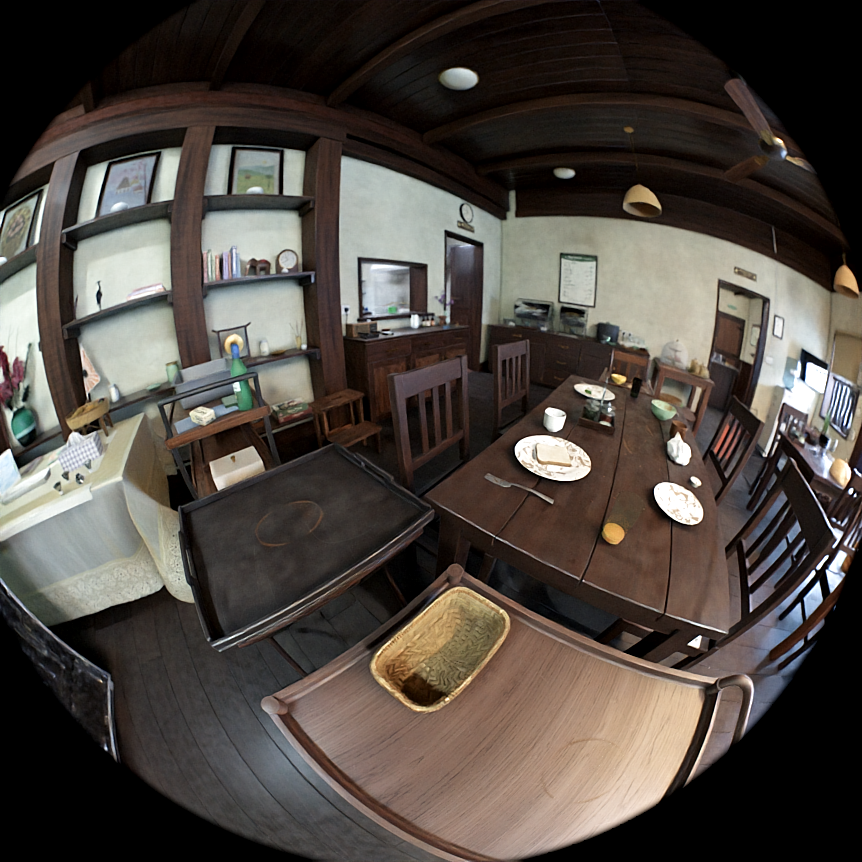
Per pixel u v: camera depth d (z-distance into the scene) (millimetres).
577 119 1142
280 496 576
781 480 232
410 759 125
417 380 909
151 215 797
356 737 154
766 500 282
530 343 3528
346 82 930
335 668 250
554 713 163
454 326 2968
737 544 354
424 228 2633
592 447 775
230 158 1022
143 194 679
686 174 1061
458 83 980
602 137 1263
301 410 2012
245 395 898
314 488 614
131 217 671
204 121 610
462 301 4096
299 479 643
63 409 577
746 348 2955
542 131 1527
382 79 978
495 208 3310
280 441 2154
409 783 86
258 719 361
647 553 366
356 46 558
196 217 960
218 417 858
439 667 266
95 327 790
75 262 492
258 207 1372
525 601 927
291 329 1976
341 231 1983
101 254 651
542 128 1473
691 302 2076
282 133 1070
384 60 694
